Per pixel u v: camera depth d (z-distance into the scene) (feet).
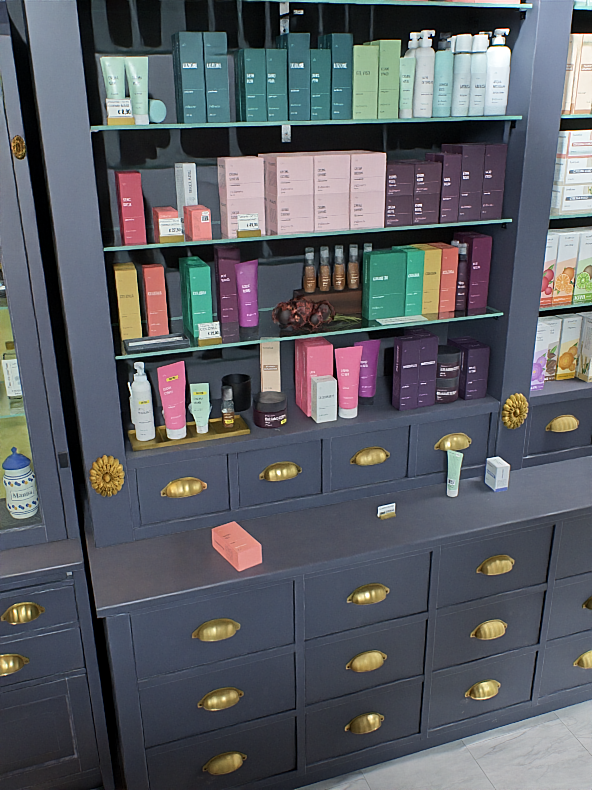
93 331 5.419
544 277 6.742
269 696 6.251
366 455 6.560
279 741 6.468
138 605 5.415
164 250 6.400
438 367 6.734
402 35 6.419
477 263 6.600
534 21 5.724
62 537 6.145
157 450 5.999
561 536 6.713
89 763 6.651
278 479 6.318
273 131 6.349
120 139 5.981
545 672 7.297
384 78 5.635
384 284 6.365
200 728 6.130
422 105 5.815
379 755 7.057
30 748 6.397
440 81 5.804
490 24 6.254
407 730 6.946
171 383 6.068
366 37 6.327
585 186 6.551
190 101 5.257
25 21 4.996
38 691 6.221
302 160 5.654
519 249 6.345
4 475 6.398
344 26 6.237
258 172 5.575
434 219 6.184
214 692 6.037
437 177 6.064
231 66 6.060
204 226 5.583
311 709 6.434
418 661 6.677
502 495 6.751
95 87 5.793
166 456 5.967
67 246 5.157
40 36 4.672
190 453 6.027
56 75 4.775
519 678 7.203
